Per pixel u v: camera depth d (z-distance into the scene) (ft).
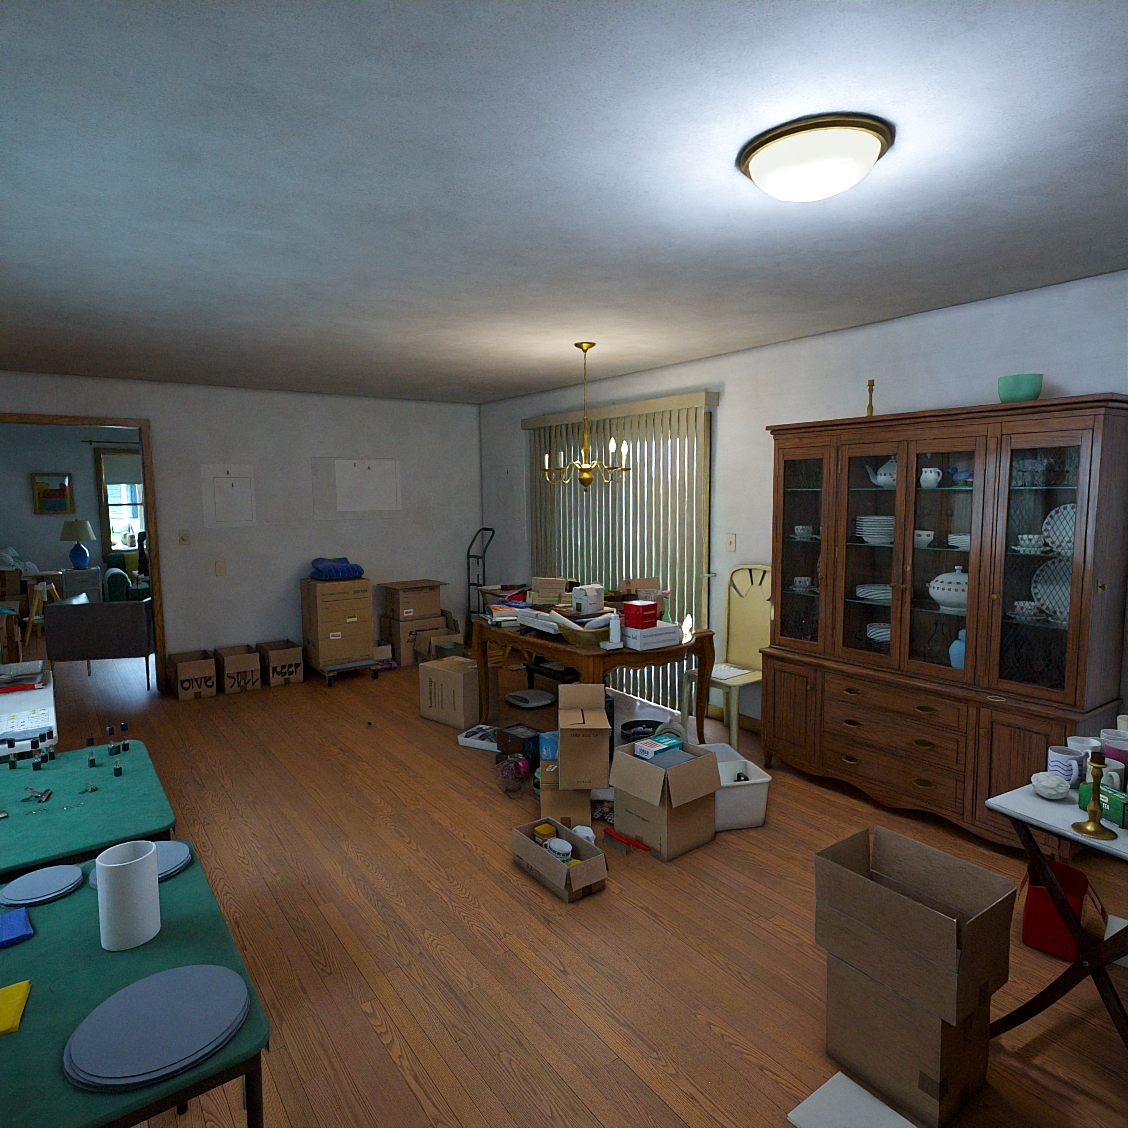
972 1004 5.870
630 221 7.677
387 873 9.903
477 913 8.950
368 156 6.148
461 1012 7.286
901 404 12.337
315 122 5.587
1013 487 9.908
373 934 8.564
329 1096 6.326
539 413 21.151
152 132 5.750
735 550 15.495
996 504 10.068
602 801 11.902
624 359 15.875
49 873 5.488
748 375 14.902
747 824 11.088
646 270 9.402
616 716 16.529
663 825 10.089
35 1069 3.709
